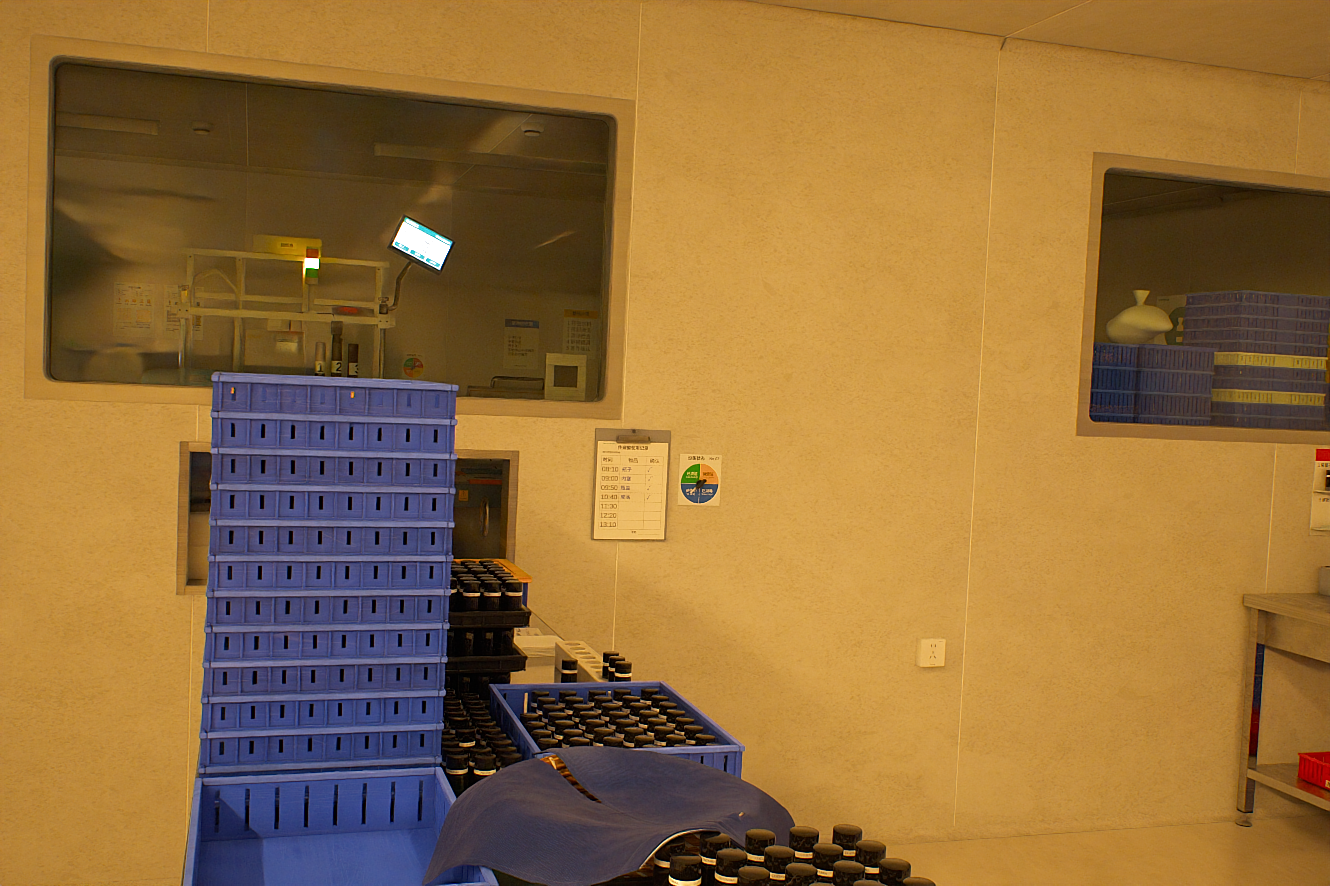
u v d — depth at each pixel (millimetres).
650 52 3737
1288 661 4550
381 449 1667
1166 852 4141
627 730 1938
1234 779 4515
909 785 4139
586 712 2030
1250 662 4418
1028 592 4222
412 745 1708
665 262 3790
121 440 3388
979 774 4213
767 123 3855
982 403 4128
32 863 3390
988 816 4233
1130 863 4028
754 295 3879
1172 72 4254
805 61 3878
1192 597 4413
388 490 1670
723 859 1220
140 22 3337
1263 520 4480
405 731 1704
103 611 3402
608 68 3704
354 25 3492
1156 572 4363
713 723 1977
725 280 3849
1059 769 4301
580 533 3768
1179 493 4370
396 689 1694
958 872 3887
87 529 3378
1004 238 4114
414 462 1684
